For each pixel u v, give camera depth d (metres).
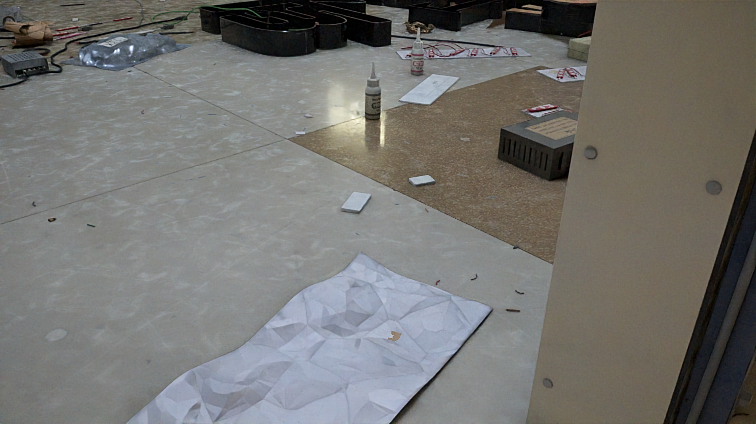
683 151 0.357
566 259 0.436
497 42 1.841
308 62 1.609
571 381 0.471
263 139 1.128
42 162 1.027
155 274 0.740
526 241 0.819
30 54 1.522
